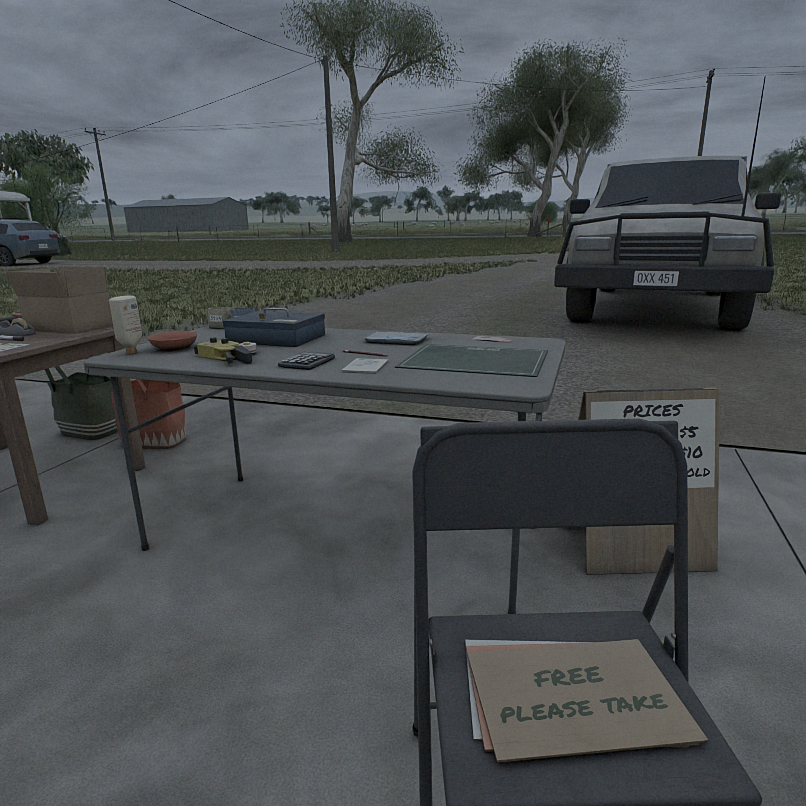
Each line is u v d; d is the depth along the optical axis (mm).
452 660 947
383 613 1742
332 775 1234
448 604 1777
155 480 2689
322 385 1571
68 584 1915
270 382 1628
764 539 2099
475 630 1015
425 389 1472
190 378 1719
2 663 1572
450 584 1875
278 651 1595
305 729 1347
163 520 2321
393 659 1558
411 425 3350
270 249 27658
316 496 2499
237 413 3626
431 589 1851
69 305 2417
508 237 38401
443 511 932
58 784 1226
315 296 9324
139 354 1934
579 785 734
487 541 2122
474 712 841
